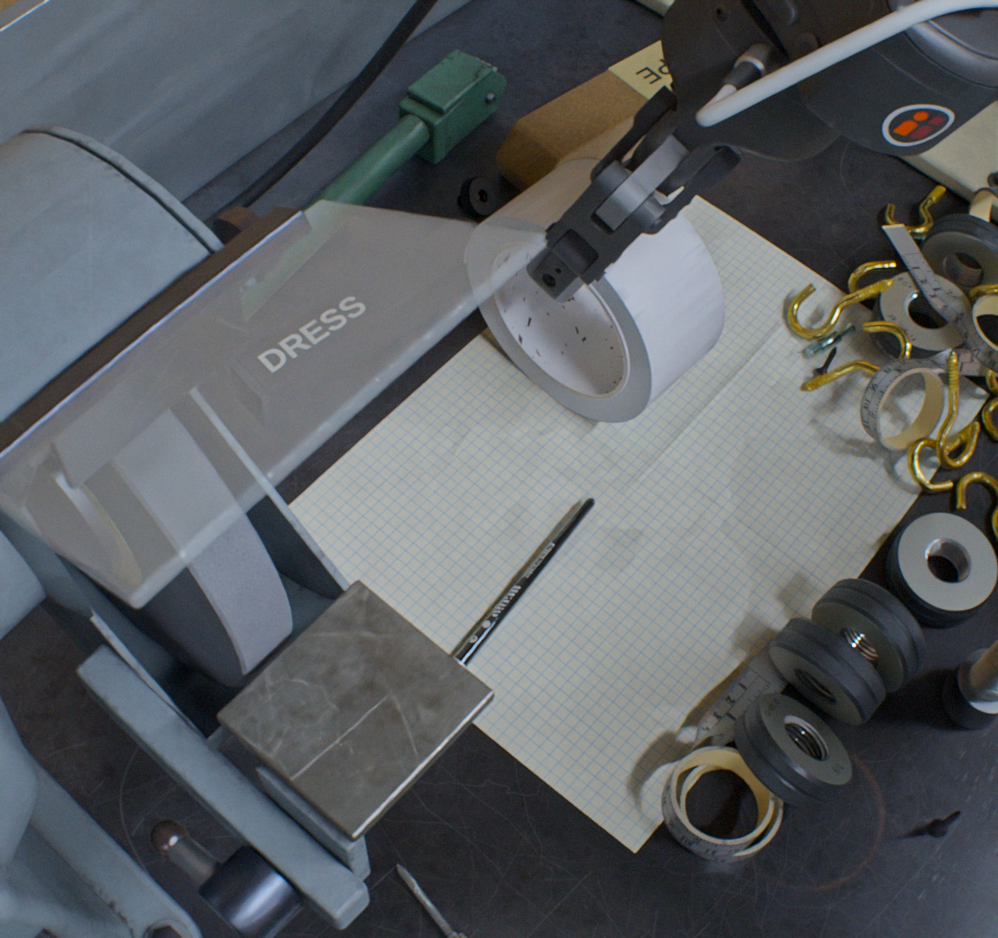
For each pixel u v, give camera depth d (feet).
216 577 0.993
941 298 1.974
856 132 1.203
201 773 1.114
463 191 2.120
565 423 1.950
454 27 2.427
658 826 1.631
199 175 2.152
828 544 1.859
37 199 0.957
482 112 2.251
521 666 1.742
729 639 1.774
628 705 1.717
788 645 1.623
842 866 1.605
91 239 0.933
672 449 1.934
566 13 2.465
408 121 2.144
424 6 1.832
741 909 1.573
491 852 1.606
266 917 1.054
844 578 1.830
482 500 1.875
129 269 0.929
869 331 1.958
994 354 1.876
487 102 2.244
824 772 1.557
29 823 1.538
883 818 1.641
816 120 1.330
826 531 1.870
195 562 0.974
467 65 2.184
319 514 1.851
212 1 1.893
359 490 1.875
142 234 0.943
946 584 1.773
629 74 2.206
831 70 1.159
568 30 2.437
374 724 1.066
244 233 0.877
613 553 1.838
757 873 1.599
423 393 1.968
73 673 1.705
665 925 1.560
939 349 1.934
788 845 1.620
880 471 1.929
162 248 0.942
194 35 1.912
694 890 1.586
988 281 2.031
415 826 1.620
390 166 2.118
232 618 1.022
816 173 2.262
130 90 1.877
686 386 1.995
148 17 1.804
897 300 1.985
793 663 1.648
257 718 1.063
